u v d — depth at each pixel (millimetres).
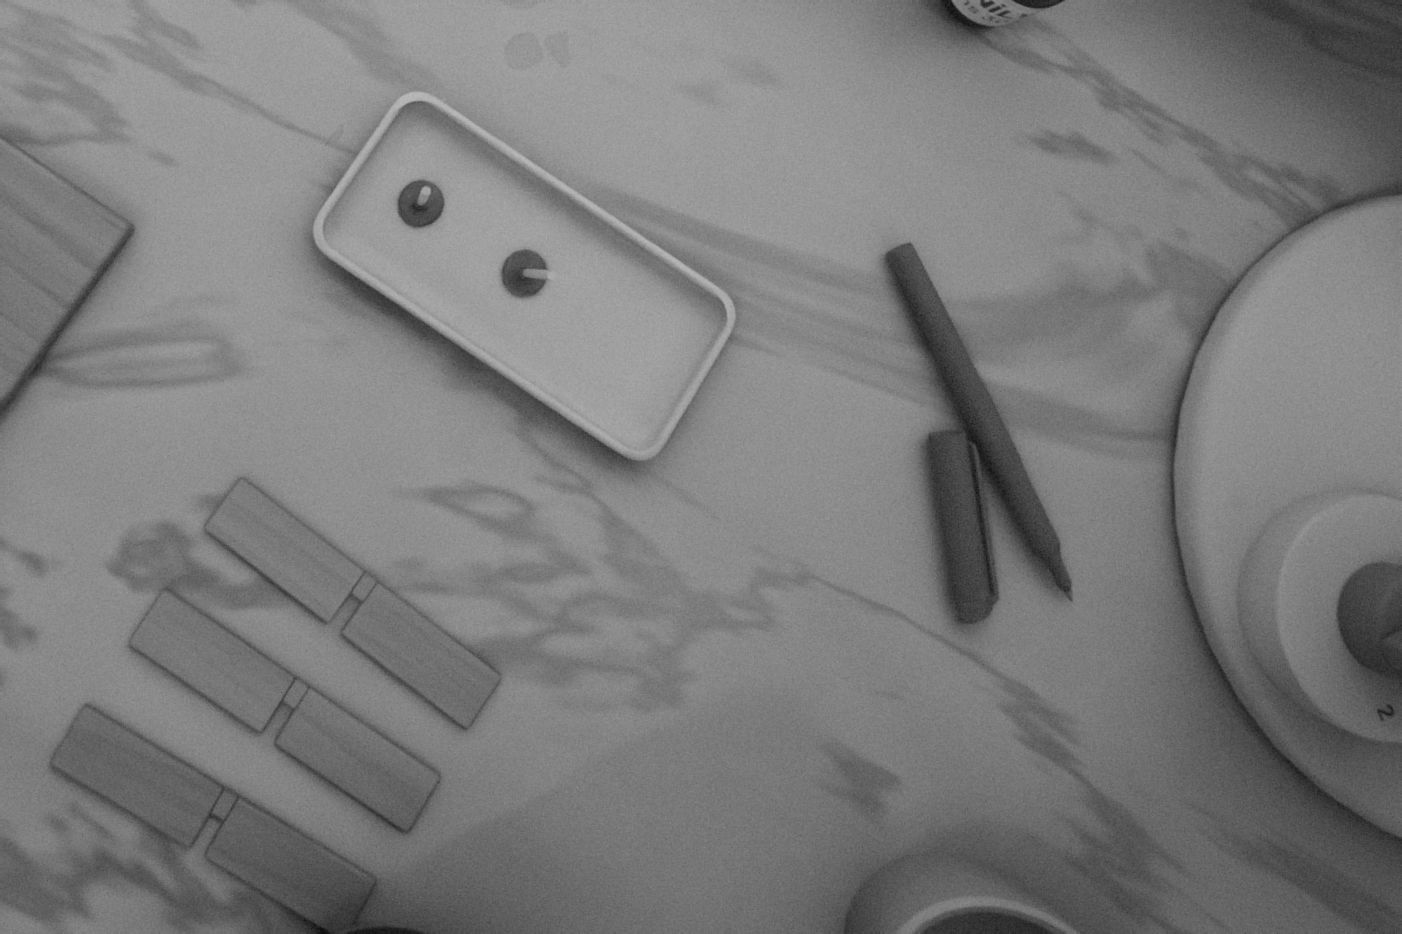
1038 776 409
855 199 438
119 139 415
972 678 413
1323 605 393
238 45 425
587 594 405
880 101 446
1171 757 415
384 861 384
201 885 377
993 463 418
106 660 386
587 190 429
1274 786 416
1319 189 458
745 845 396
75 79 417
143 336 405
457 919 383
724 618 408
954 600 412
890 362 429
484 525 405
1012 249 441
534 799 392
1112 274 443
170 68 421
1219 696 420
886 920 375
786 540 414
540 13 439
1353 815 417
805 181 438
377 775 385
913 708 409
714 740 401
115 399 400
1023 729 411
